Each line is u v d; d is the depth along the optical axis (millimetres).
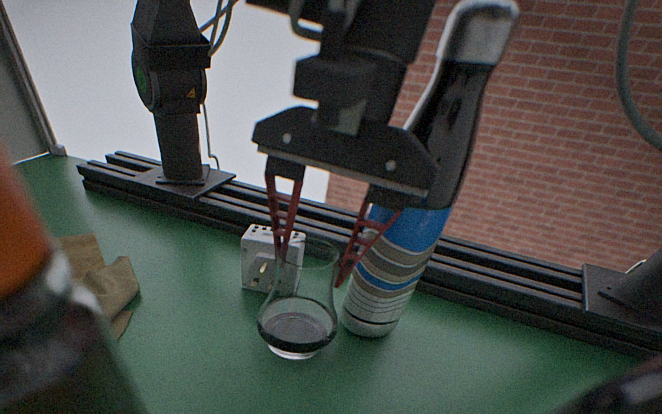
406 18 185
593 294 401
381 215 289
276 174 270
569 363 391
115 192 585
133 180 538
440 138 238
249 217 501
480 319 434
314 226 489
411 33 191
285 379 352
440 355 388
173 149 502
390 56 201
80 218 545
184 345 376
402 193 244
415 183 231
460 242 477
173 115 469
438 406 341
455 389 356
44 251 92
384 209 284
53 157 704
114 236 515
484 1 194
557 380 373
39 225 91
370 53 197
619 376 114
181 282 450
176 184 536
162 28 398
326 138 237
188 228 543
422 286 457
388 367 371
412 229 284
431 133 238
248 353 373
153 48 402
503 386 363
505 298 420
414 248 298
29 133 674
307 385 349
